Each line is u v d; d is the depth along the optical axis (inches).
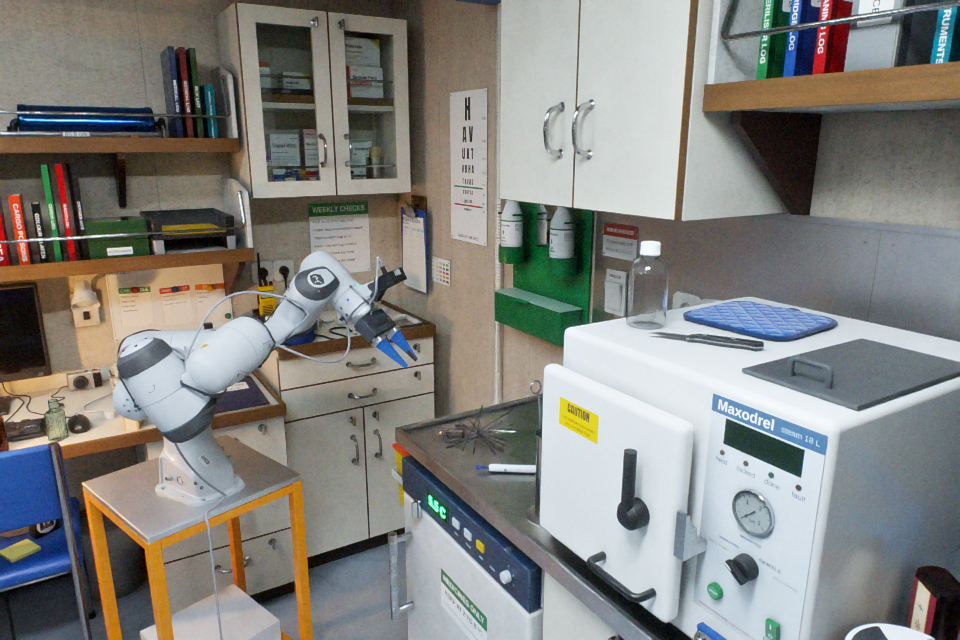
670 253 64.26
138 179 94.29
